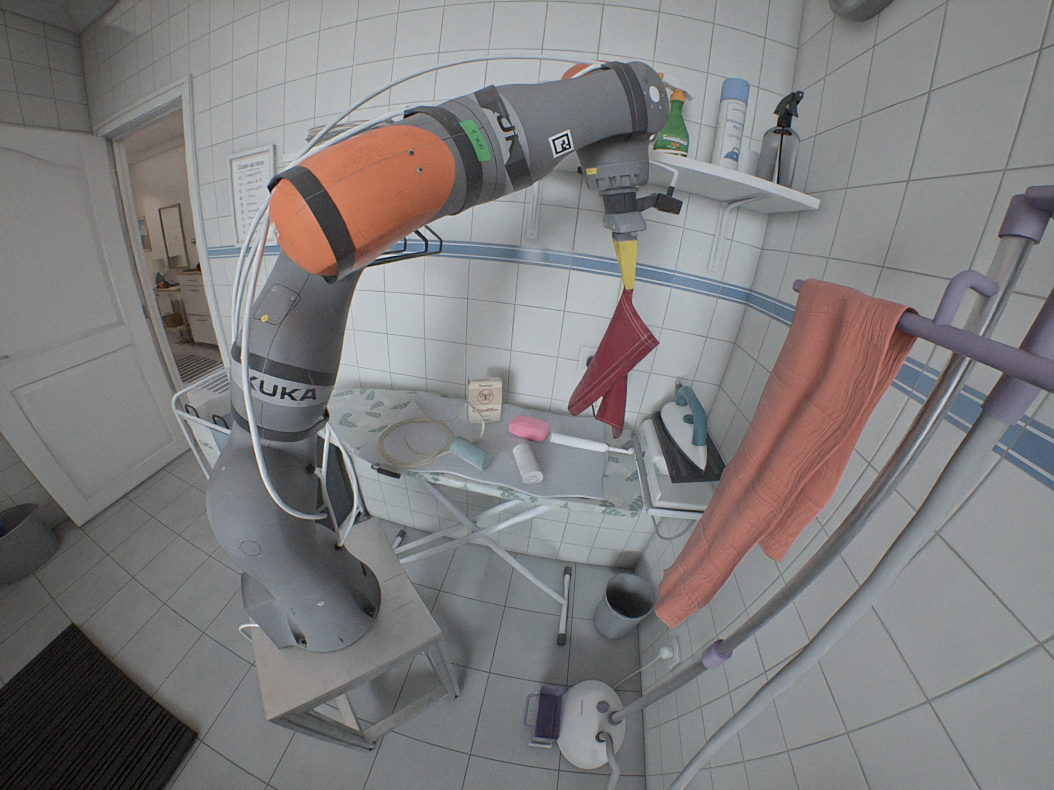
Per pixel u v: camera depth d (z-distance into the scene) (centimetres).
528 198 80.4
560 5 53.9
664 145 57.2
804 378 30.3
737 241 76.3
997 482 17.4
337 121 27.2
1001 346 10.4
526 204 81.2
